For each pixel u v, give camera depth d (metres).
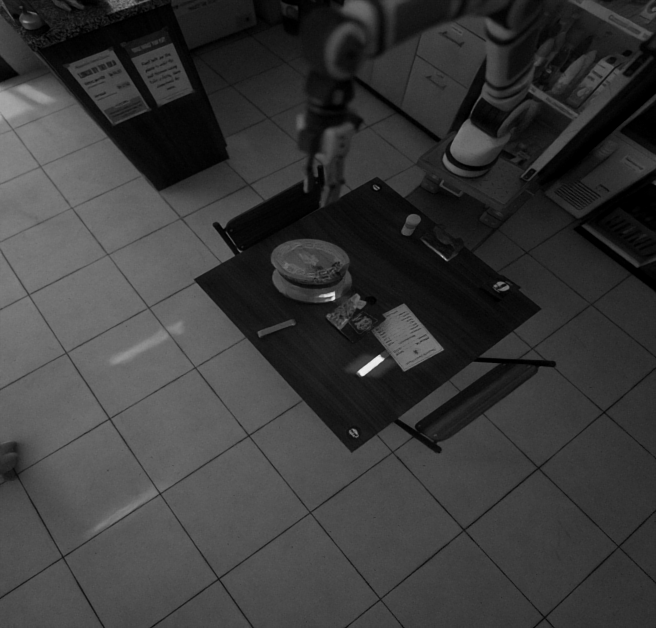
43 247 1.821
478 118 0.797
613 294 1.777
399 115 2.195
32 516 1.384
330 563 1.348
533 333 1.695
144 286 1.750
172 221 1.889
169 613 1.281
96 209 1.910
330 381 0.871
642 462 1.495
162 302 1.722
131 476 1.444
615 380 1.620
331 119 0.441
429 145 2.110
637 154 1.463
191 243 1.842
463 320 0.934
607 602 1.314
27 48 2.182
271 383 1.590
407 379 0.876
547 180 1.919
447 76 1.676
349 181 2.003
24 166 2.011
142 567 1.331
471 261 0.997
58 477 1.437
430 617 1.291
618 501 1.440
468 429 1.533
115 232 1.860
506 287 0.894
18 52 2.173
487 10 0.425
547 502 1.435
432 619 1.289
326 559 1.352
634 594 1.324
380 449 1.499
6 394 1.552
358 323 0.882
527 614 1.298
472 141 0.864
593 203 1.773
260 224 1.038
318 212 1.048
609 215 1.699
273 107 2.204
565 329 1.705
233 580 1.322
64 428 1.506
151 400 1.555
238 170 2.019
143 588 1.307
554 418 1.555
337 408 0.848
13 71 2.248
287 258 0.785
